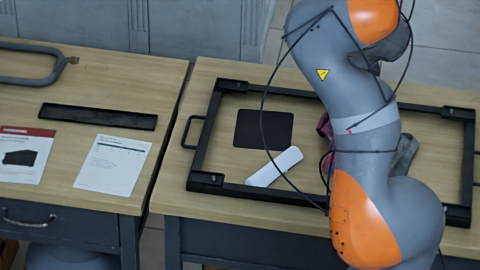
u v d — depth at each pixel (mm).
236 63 3542
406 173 3216
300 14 2467
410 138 3297
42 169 3226
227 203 3124
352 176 2484
